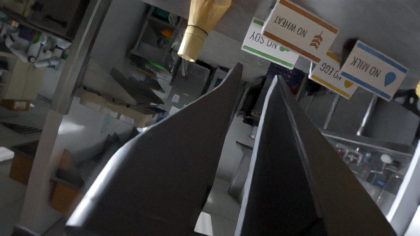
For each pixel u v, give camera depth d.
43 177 1.505
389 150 0.986
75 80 1.457
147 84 3.126
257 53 0.359
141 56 2.104
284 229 0.054
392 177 1.544
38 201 1.518
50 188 1.646
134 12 1.912
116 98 1.545
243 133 5.761
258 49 0.356
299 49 0.283
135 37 2.191
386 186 1.566
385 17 0.205
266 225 0.065
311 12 0.263
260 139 0.093
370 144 1.117
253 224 0.075
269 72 2.505
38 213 1.570
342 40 0.292
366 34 0.251
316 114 1.883
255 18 0.340
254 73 4.518
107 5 1.438
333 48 0.326
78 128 1.773
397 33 0.218
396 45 0.239
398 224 0.224
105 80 1.529
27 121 3.941
